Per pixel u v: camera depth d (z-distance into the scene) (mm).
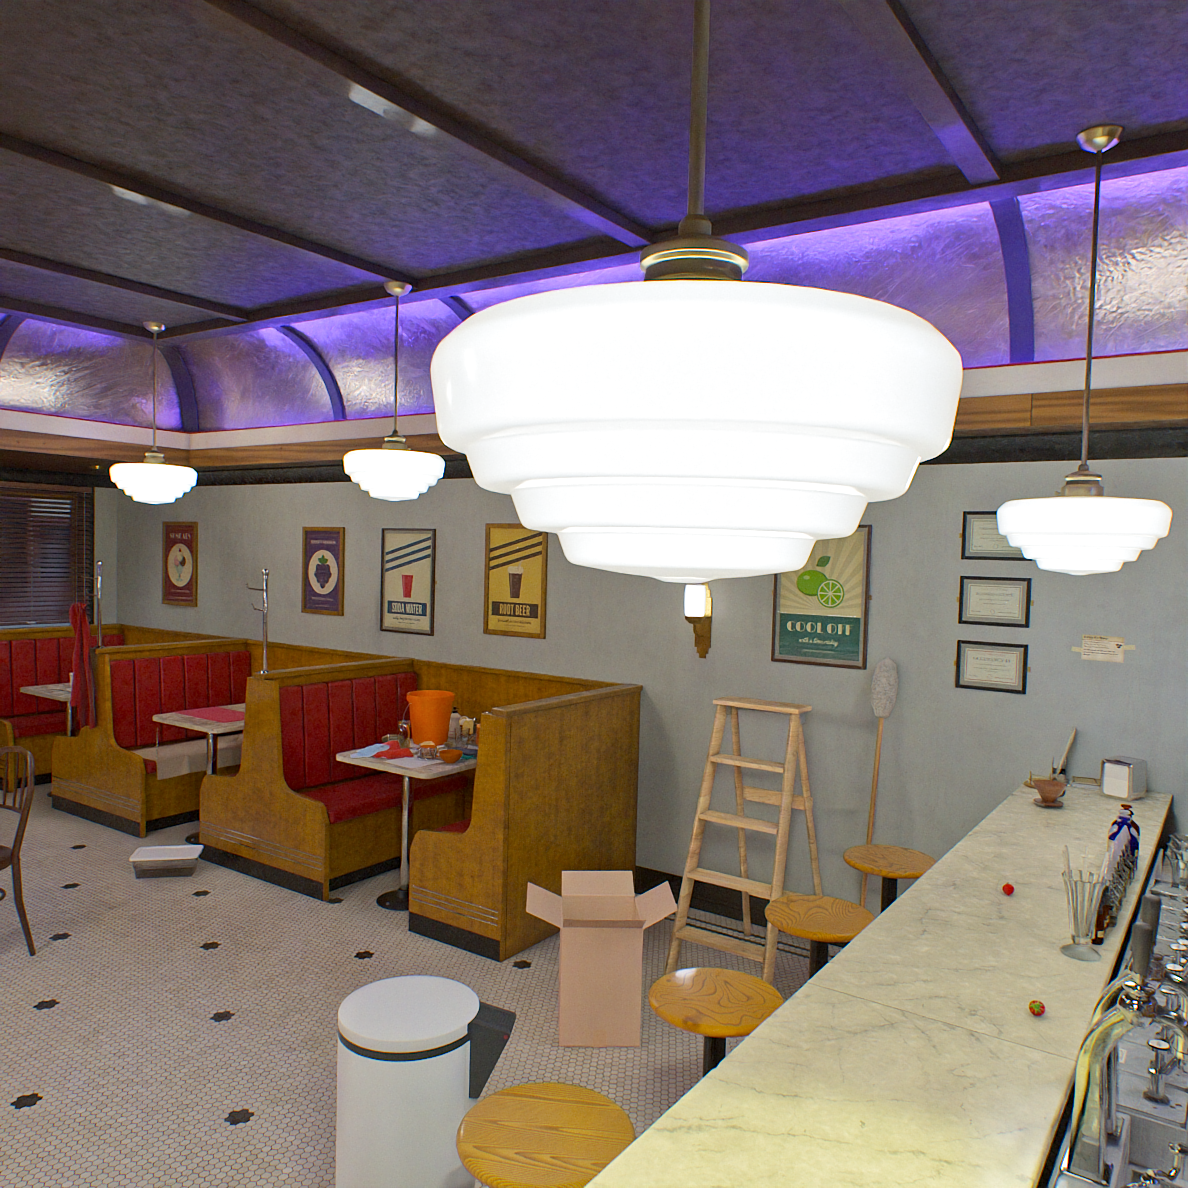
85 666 6018
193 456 6659
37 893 4915
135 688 6263
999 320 3694
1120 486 3812
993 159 2988
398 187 3409
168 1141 2912
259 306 5170
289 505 6735
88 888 5005
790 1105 1534
